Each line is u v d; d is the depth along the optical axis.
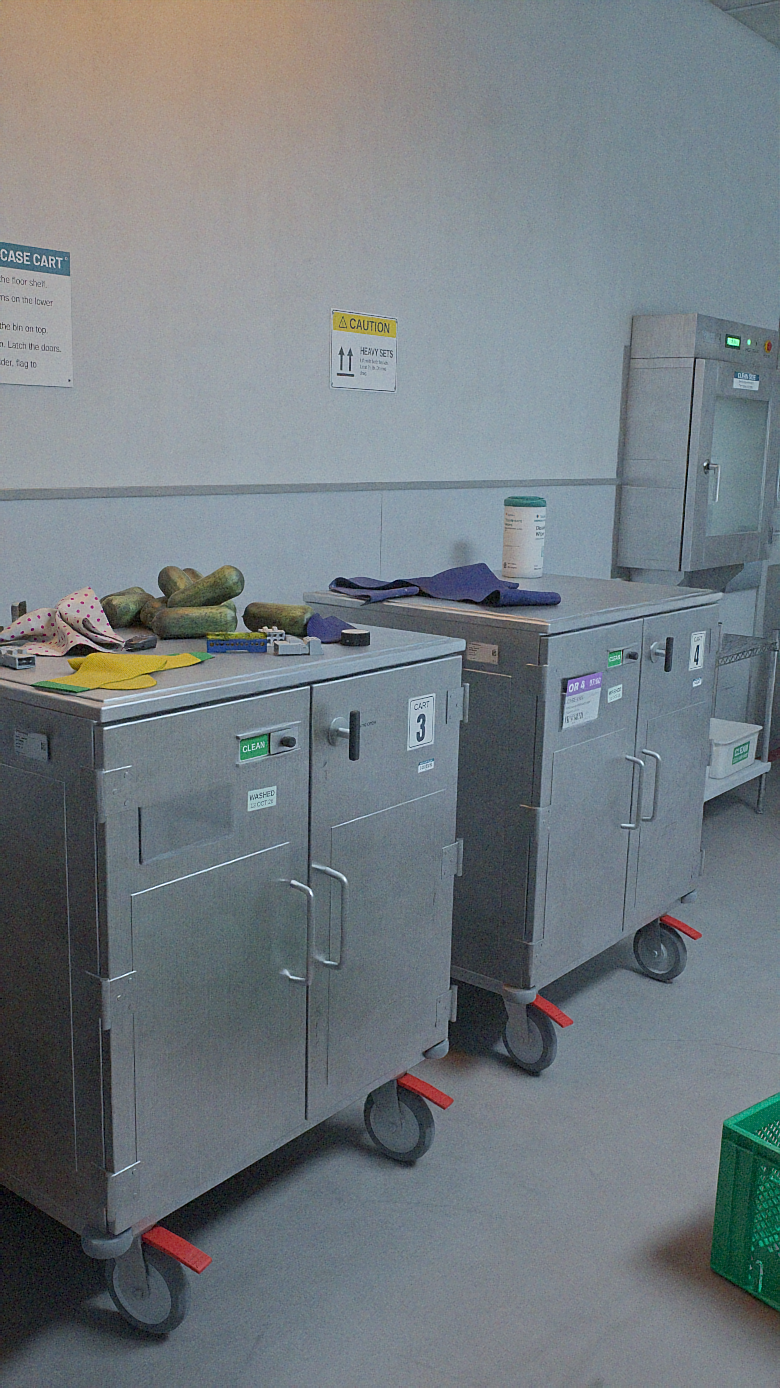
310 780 1.940
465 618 2.544
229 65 2.502
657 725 2.868
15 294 2.199
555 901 2.611
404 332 3.056
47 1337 1.877
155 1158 1.789
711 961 3.319
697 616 2.953
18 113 2.153
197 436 2.583
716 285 4.344
